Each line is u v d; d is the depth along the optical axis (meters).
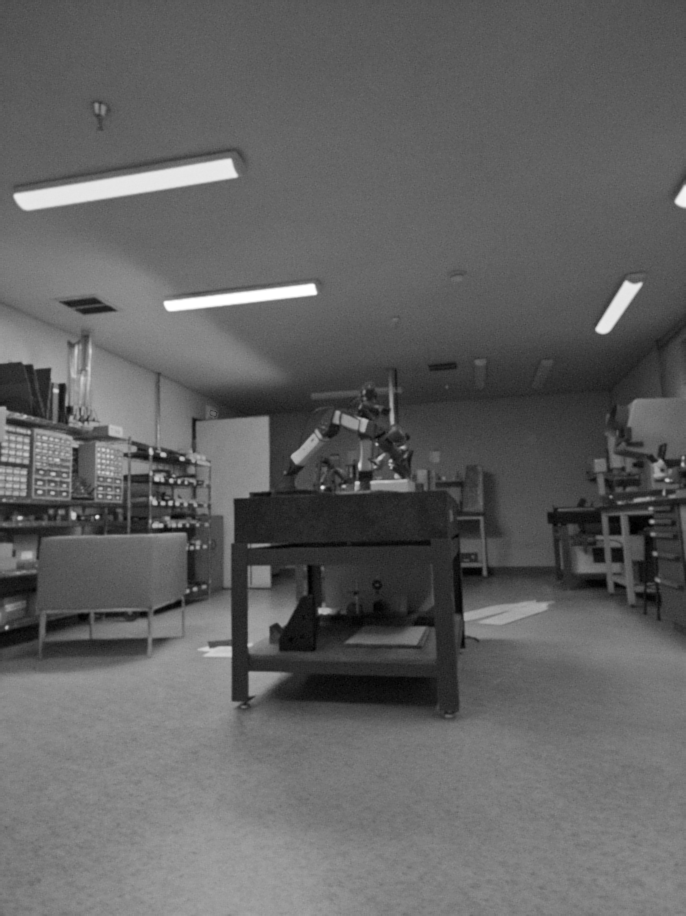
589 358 6.793
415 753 1.987
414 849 1.415
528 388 8.249
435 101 2.587
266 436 7.483
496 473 8.649
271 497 2.587
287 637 2.577
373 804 1.640
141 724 2.366
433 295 4.764
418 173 3.104
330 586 3.759
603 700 2.520
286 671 2.486
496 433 8.711
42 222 3.505
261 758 1.981
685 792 1.683
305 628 2.564
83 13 2.121
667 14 2.201
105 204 3.324
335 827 1.524
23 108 2.577
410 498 2.449
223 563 7.451
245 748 2.074
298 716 2.398
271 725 2.301
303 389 7.920
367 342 5.943
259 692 2.759
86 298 4.657
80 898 1.276
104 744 2.163
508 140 2.865
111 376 6.047
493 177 3.163
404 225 3.635
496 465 8.661
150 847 1.461
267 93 2.511
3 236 3.662
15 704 2.713
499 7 2.138
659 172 3.180
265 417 7.515
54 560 3.646
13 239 3.700
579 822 1.525
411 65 2.384
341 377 7.329
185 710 2.525
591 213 3.571
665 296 4.957
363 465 3.249
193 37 2.226
